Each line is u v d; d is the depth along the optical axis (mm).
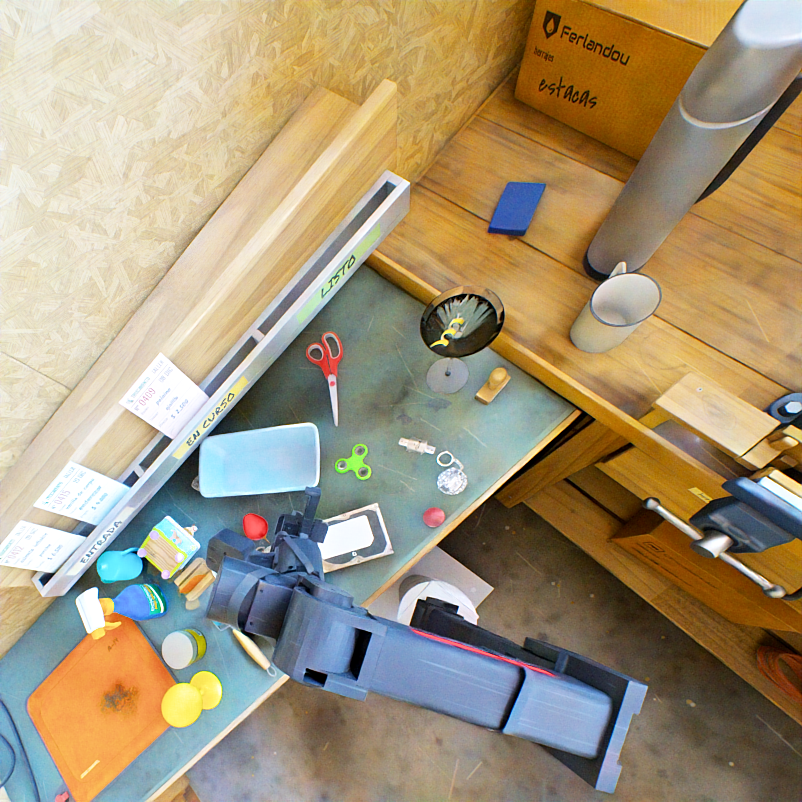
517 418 686
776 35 346
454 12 560
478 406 709
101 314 539
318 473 721
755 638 1050
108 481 563
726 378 565
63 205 423
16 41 323
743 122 401
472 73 661
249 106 473
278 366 854
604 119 624
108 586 945
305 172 496
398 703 1481
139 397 500
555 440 1399
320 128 495
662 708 1224
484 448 698
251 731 1662
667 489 668
